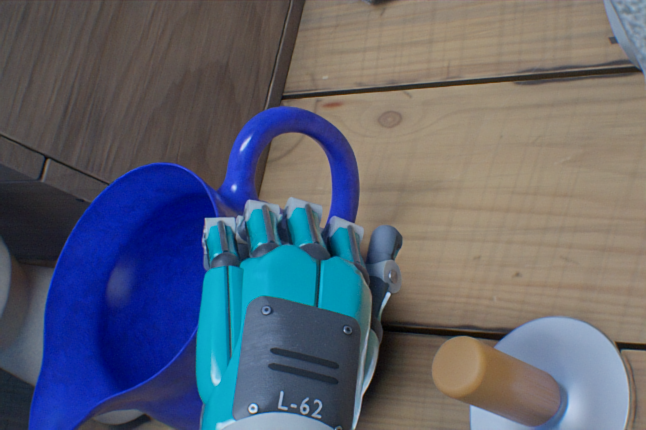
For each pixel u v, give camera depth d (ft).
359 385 1.154
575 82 1.687
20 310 1.762
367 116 1.914
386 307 1.764
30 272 1.825
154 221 1.685
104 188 1.759
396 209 1.814
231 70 1.958
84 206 1.773
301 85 2.032
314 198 1.926
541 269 1.621
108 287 1.675
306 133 1.632
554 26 1.743
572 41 1.714
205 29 1.914
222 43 1.942
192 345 1.422
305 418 1.057
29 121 1.659
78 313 1.629
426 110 1.841
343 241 1.277
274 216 1.275
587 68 1.684
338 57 1.999
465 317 1.672
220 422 1.091
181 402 1.511
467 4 1.861
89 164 1.738
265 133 1.577
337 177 1.707
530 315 1.608
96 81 1.748
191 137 1.890
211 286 1.165
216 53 1.932
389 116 1.885
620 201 1.580
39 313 1.795
